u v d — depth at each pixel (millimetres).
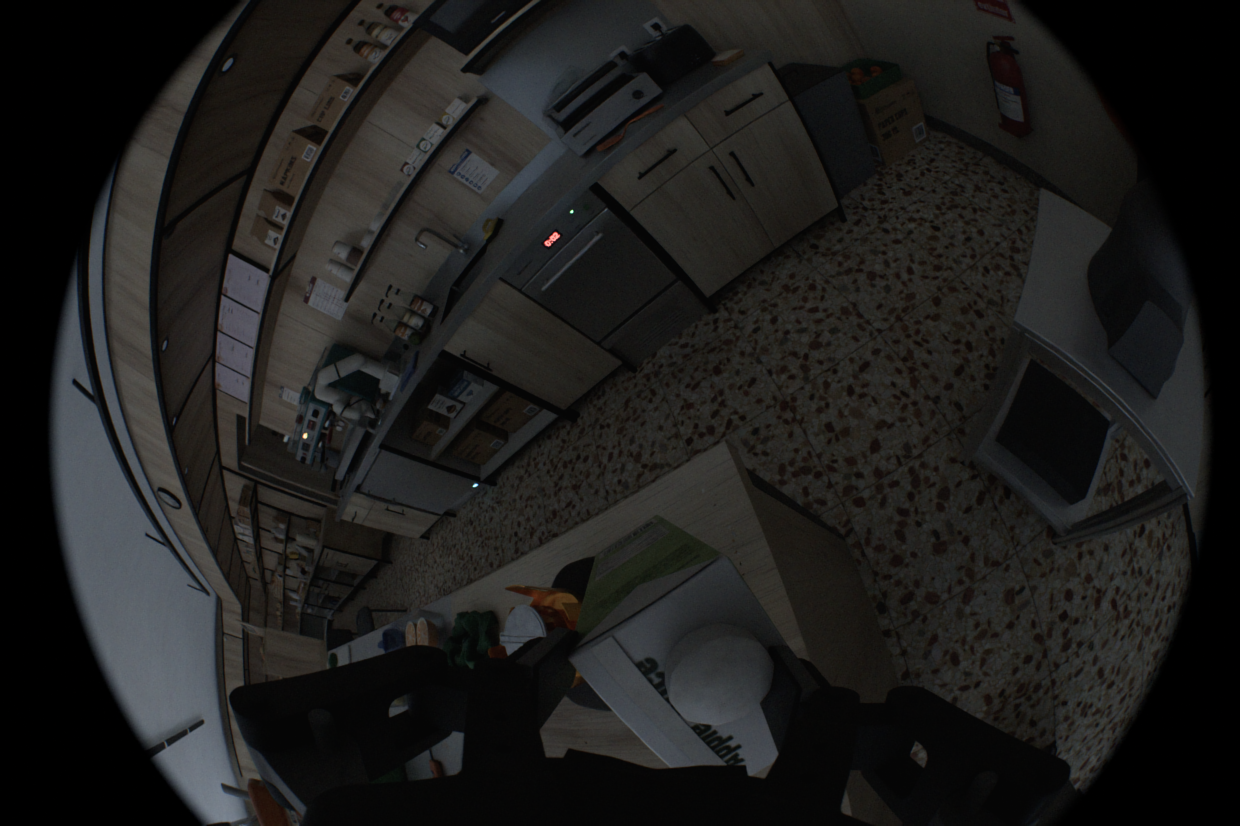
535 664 79
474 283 1303
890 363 1054
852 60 979
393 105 913
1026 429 526
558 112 886
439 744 513
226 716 2201
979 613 613
